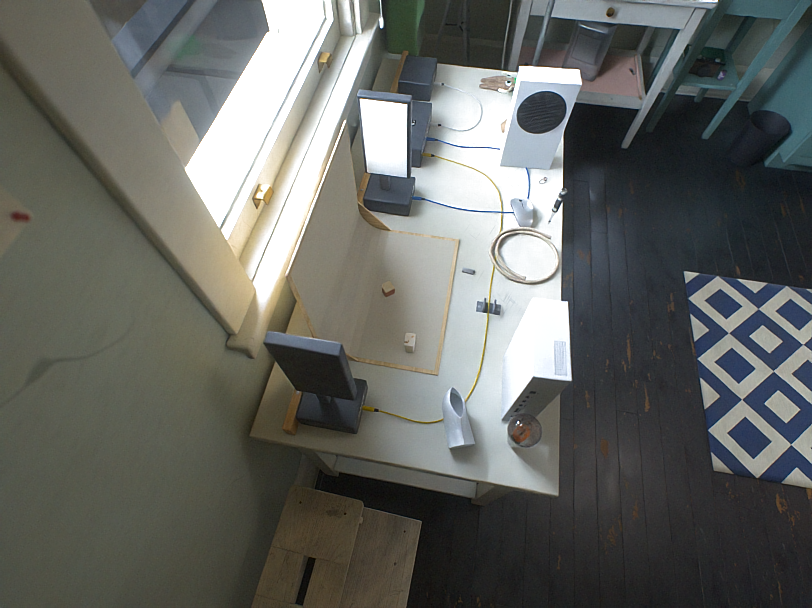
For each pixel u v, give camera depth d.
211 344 0.756
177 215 0.581
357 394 0.919
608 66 2.368
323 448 0.914
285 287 1.055
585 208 2.206
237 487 0.964
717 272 2.015
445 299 1.084
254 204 0.924
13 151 0.377
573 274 2.012
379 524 1.298
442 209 1.233
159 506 0.679
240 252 0.897
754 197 2.239
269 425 0.937
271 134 0.982
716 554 1.464
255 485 1.069
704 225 2.151
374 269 1.126
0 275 0.383
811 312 1.907
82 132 0.421
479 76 1.530
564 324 0.746
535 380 0.714
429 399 0.965
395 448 0.914
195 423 0.745
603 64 2.377
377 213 1.226
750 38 2.353
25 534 0.450
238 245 0.884
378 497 1.551
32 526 0.457
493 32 2.563
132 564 0.636
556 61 2.391
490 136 1.380
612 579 1.430
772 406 1.704
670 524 1.508
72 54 0.398
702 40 2.028
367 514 1.311
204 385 0.754
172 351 0.648
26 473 0.440
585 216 2.180
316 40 1.161
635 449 1.630
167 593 0.745
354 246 1.112
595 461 1.610
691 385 1.751
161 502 0.683
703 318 1.893
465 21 2.194
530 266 1.138
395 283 1.107
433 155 1.306
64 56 0.391
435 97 1.474
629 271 2.019
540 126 1.179
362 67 1.234
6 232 0.382
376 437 0.925
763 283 1.980
